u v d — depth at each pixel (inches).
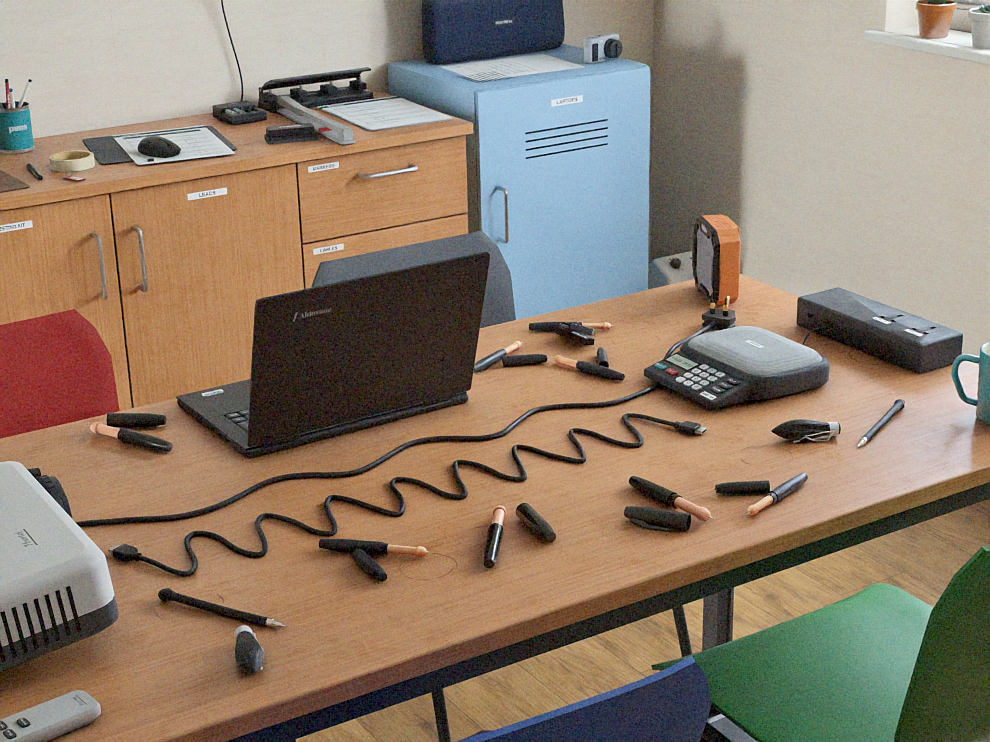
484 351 99.08
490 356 96.66
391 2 167.39
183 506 80.37
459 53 166.72
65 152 142.24
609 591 71.68
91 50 152.81
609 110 163.16
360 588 72.38
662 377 92.67
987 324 152.69
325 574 73.64
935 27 151.10
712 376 91.34
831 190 166.50
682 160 185.86
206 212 142.60
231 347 147.64
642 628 125.97
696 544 75.50
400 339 86.46
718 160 180.52
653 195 191.78
